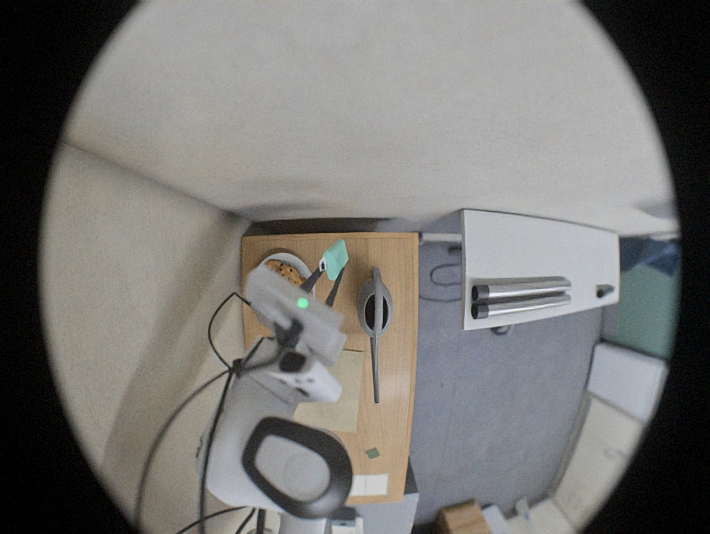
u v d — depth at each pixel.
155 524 0.123
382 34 0.101
